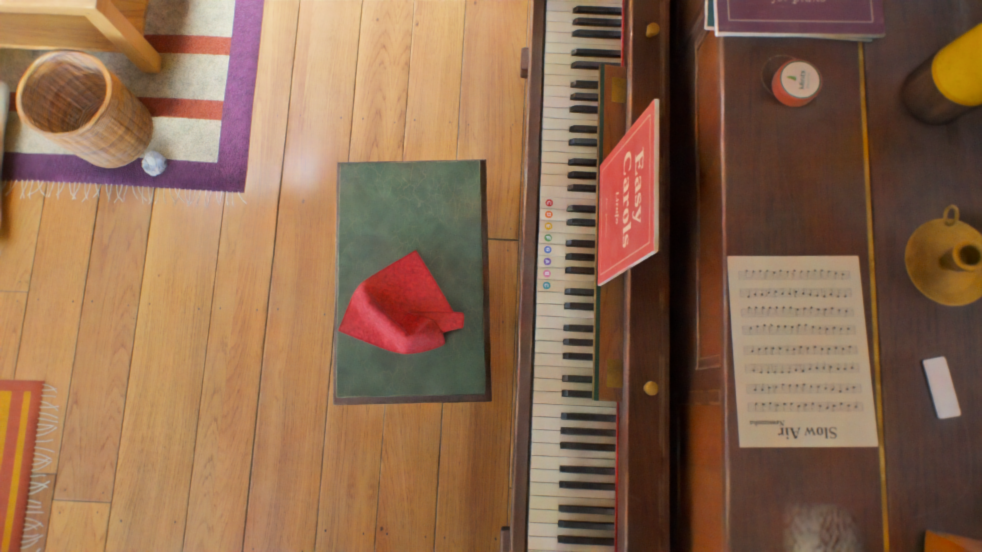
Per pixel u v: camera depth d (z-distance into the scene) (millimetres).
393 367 1545
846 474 873
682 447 1156
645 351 1121
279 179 2170
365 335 1554
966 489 871
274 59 2242
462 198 1615
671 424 1235
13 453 2013
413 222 1605
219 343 2078
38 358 2068
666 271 1151
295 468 2014
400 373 1543
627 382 1109
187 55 2237
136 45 2073
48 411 2041
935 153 950
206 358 2070
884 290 916
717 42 993
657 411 1108
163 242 2133
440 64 2241
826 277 918
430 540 1980
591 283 1368
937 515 865
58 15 2118
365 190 1618
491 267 2122
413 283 1574
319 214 2150
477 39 2257
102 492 2000
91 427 2033
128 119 2034
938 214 934
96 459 2017
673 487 1203
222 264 2121
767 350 900
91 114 2193
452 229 1602
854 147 951
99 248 2129
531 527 1286
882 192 940
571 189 1394
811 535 860
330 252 2129
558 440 1314
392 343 1545
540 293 1364
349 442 2028
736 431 882
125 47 2066
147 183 2161
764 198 937
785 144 951
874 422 883
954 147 951
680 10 1304
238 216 2148
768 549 857
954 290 912
